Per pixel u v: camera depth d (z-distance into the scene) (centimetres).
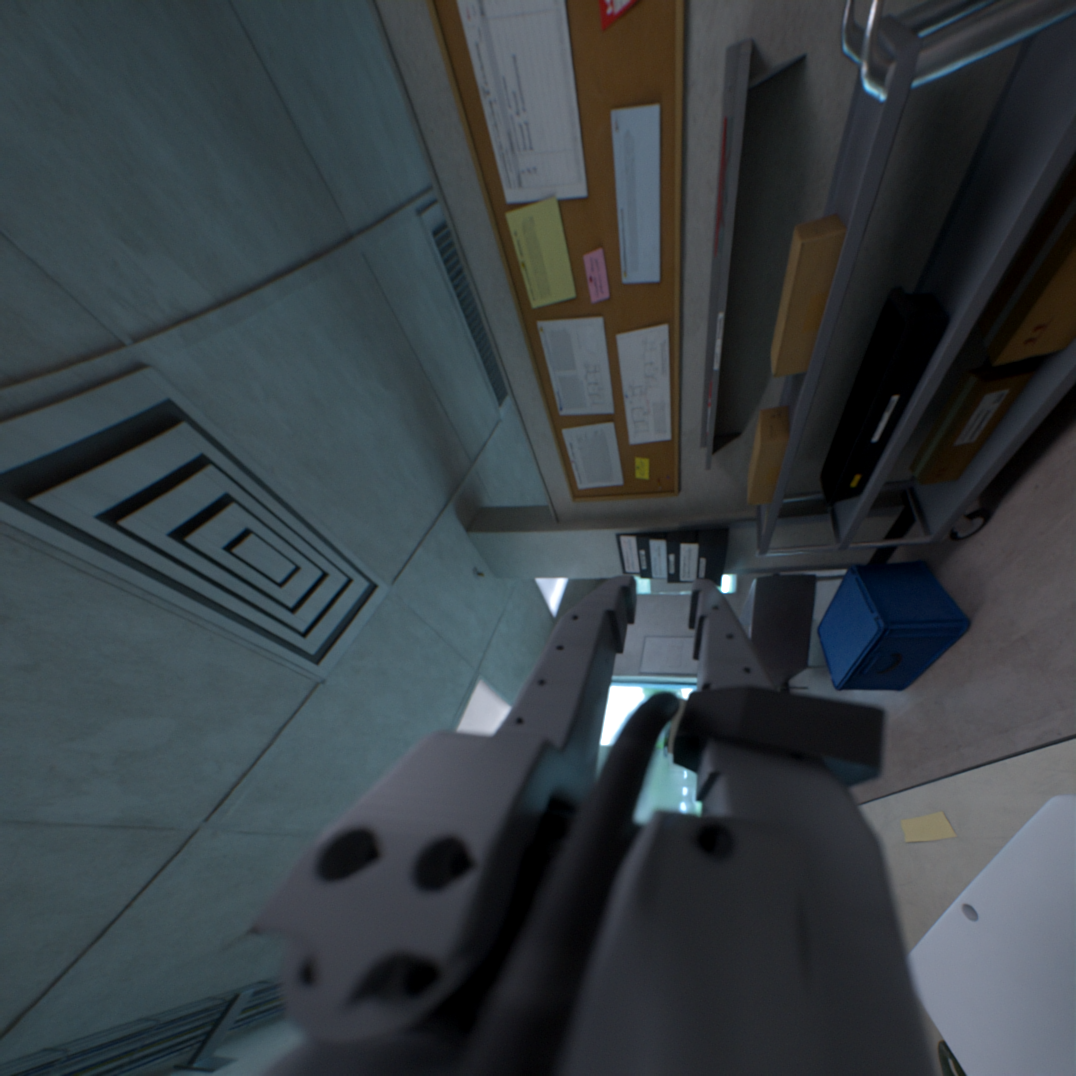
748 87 80.9
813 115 88.8
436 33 87.9
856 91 81.6
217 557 95.3
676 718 257.4
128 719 85.1
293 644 111.7
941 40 60.3
